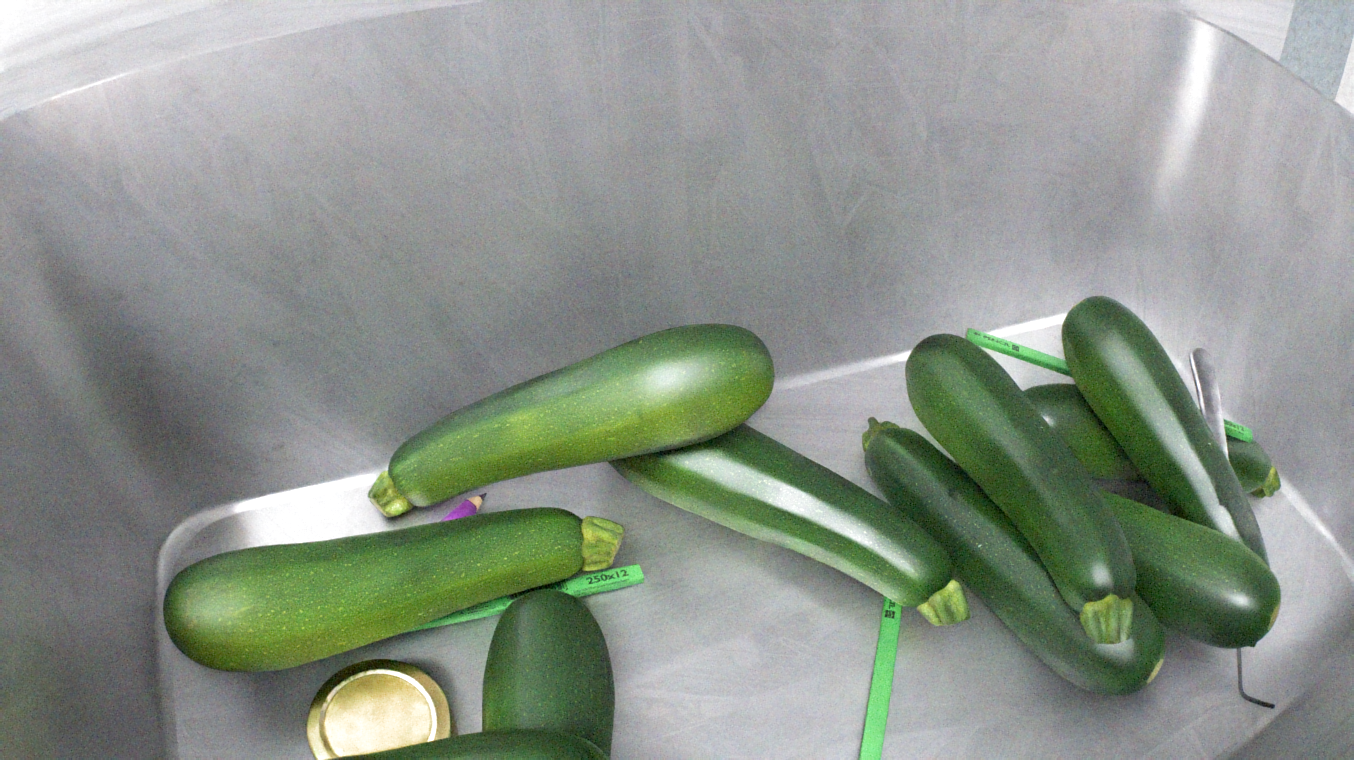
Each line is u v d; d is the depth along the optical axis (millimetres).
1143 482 449
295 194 336
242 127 310
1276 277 442
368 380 398
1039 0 412
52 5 293
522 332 416
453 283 388
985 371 396
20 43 296
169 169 306
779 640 370
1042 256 523
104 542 317
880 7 385
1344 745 148
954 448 395
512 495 424
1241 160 453
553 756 227
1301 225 417
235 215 329
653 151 388
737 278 445
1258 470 420
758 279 451
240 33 299
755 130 401
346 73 316
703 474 391
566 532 364
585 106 364
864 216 453
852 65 398
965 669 360
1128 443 386
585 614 327
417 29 317
